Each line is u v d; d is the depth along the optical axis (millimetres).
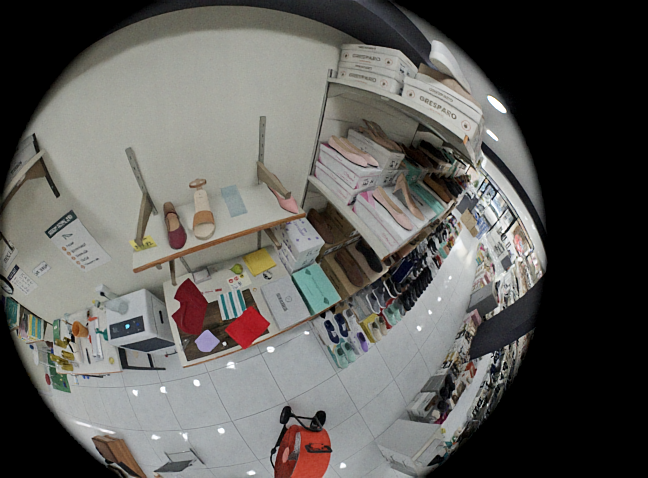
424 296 1970
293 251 1037
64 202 341
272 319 1036
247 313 1028
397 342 1591
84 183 376
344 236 1187
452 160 1156
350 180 723
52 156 175
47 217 289
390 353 1516
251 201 779
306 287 1061
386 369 1398
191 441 815
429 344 1503
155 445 624
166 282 1113
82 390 648
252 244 1281
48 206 271
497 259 2792
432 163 1047
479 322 1247
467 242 2967
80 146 265
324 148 783
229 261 1263
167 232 644
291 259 1089
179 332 917
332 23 206
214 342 906
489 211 4158
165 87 323
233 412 1135
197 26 161
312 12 151
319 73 469
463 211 3840
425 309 1839
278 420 1110
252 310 1041
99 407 635
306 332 1708
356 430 960
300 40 311
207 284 1141
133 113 332
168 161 561
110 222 585
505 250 2398
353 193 742
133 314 834
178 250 597
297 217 745
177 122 457
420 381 1198
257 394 1283
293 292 1037
